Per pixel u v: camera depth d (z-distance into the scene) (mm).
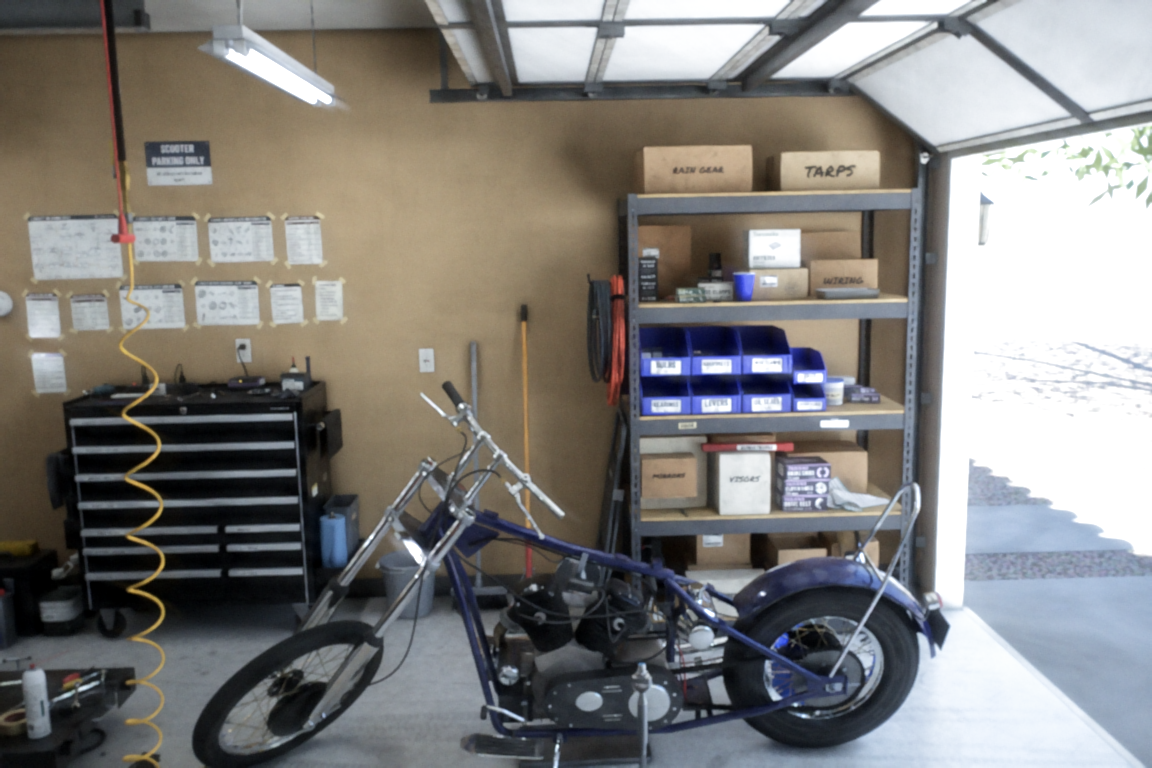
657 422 4151
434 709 3729
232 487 4304
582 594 3217
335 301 4666
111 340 4669
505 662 3205
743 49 3470
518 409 4770
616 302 4222
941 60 3390
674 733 3515
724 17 2963
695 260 4680
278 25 4370
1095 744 3383
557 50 3448
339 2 3962
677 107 4569
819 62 3816
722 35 3240
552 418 4781
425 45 4499
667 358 4125
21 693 3523
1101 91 2861
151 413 4246
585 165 4599
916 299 4096
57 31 3232
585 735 3252
